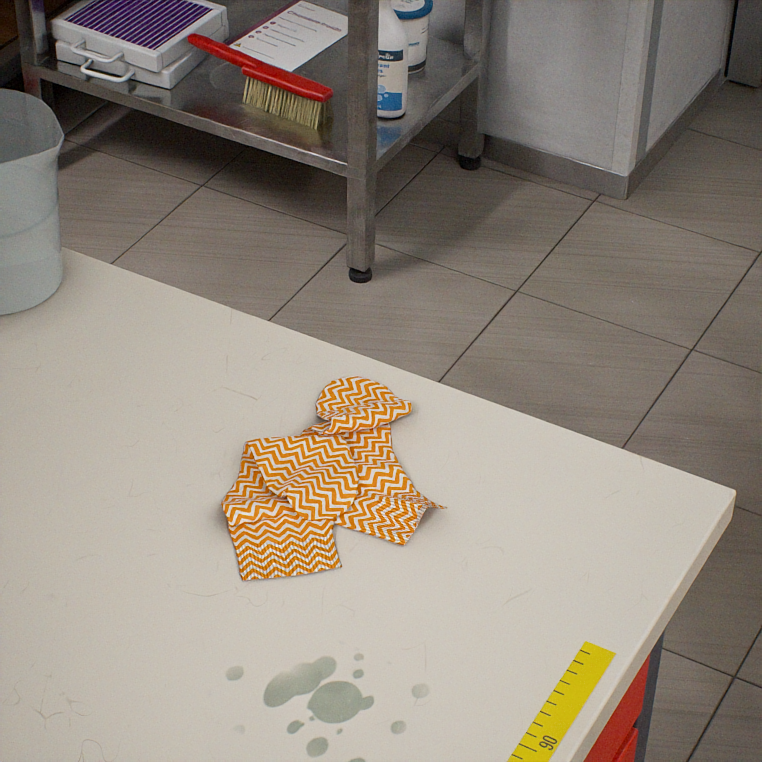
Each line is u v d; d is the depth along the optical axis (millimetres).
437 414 1416
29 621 1246
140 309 1512
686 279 3090
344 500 1329
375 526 1317
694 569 1312
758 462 2742
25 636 1236
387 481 1351
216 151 3368
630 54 3097
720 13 3419
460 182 3302
